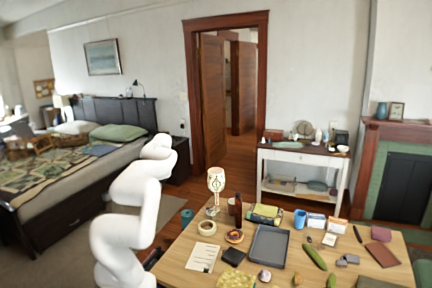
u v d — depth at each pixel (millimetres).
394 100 1962
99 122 4092
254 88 5558
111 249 613
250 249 1154
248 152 4374
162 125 3607
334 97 2466
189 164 3523
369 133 2101
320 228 1305
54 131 4288
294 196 2644
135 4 3160
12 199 1944
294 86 2613
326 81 2453
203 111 3375
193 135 3389
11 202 1913
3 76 4932
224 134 4183
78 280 1822
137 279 678
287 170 2953
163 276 1057
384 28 1828
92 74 3900
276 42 2551
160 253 1411
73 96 4196
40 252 2068
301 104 2639
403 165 2082
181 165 3313
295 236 1265
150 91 3506
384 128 2033
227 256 1132
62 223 2283
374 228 1202
